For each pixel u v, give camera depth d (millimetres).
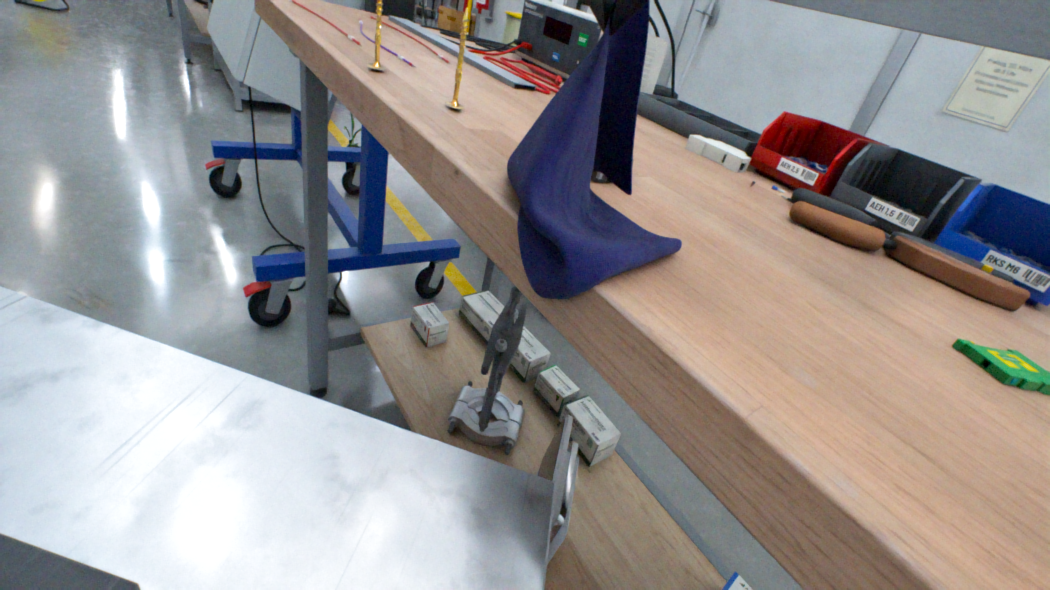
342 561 238
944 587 140
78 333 307
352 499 266
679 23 2486
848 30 1904
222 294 1509
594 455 1047
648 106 771
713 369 204
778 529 178
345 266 1483
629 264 250
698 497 1356
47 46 2890
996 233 566
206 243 1705
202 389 298
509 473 309
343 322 1557
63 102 2322
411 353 1214
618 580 866
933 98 1726
